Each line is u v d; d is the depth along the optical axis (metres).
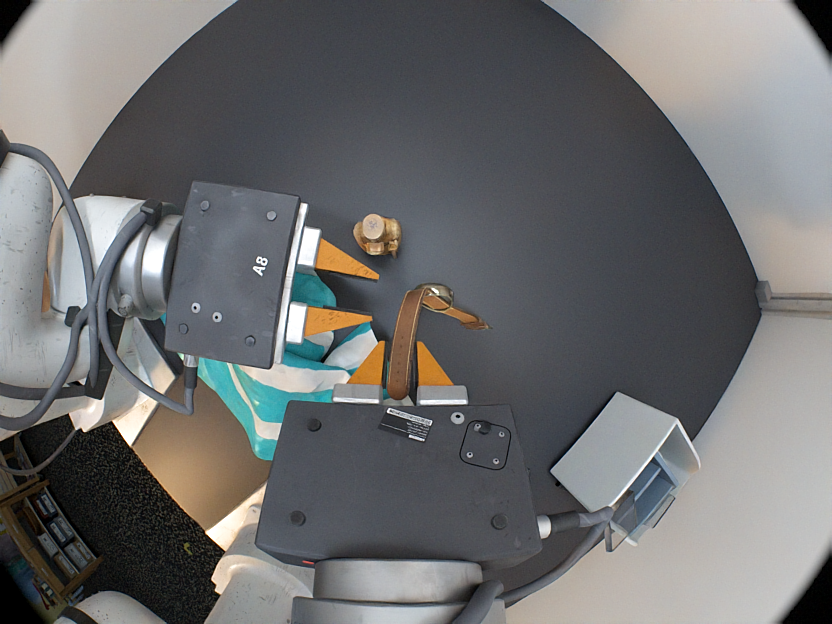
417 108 0.325
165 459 0.327
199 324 0.166
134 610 0.092
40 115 0.160
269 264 0.178
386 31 0.322
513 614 0.321
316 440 0.127
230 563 0.245
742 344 0.341
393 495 0.110
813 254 0.188
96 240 0.125
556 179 0.329
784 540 0.083
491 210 0.329
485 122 0.327
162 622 0.107
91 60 0.185
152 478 1.142
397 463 0.121
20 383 0.068
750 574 0.096
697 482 0.279
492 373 0.332
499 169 0.328
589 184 0.330
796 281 0.245
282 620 0.199
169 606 1.161
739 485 0.209
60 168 0.268
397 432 0.133
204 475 0.329
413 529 0.098
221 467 0.329
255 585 0.221
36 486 0.932
